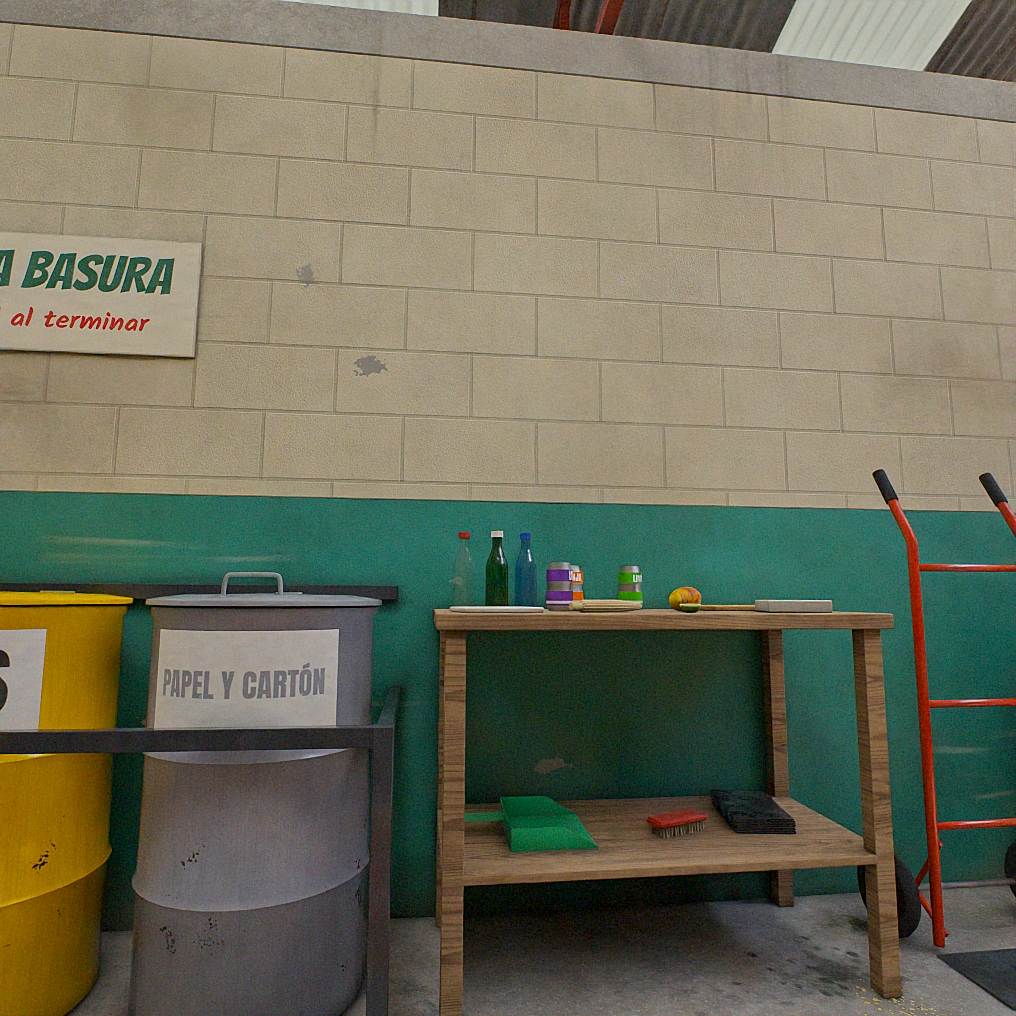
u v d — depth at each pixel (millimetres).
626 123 2201
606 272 2123
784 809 1807
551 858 1466
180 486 1882
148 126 2002
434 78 2137
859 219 2263
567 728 1928
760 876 1941
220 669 1324
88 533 1836
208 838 1284
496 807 1820
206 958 1257
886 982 1449
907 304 2244
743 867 1443
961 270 2288
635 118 2207
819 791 1995
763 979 1522
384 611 1907
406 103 2114
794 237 2223
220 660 1327
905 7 3173
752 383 2136
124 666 1804
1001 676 2114
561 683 1942
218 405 1923
